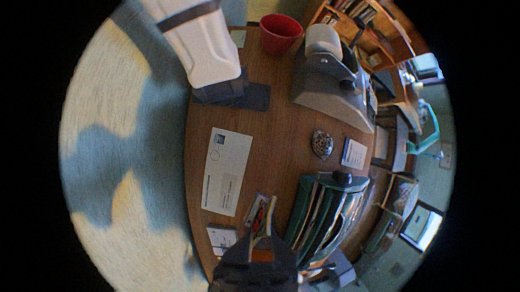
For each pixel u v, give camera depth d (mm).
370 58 524
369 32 254
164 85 172
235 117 277
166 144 226
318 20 416
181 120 280
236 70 111
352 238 1411
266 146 291
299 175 306
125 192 96
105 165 59
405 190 691
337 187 170
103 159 56
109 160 68
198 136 276
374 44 401
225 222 310
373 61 516
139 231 104
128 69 67
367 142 316
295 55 265
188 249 292
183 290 137
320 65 148
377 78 874
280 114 284
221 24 51
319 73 172
